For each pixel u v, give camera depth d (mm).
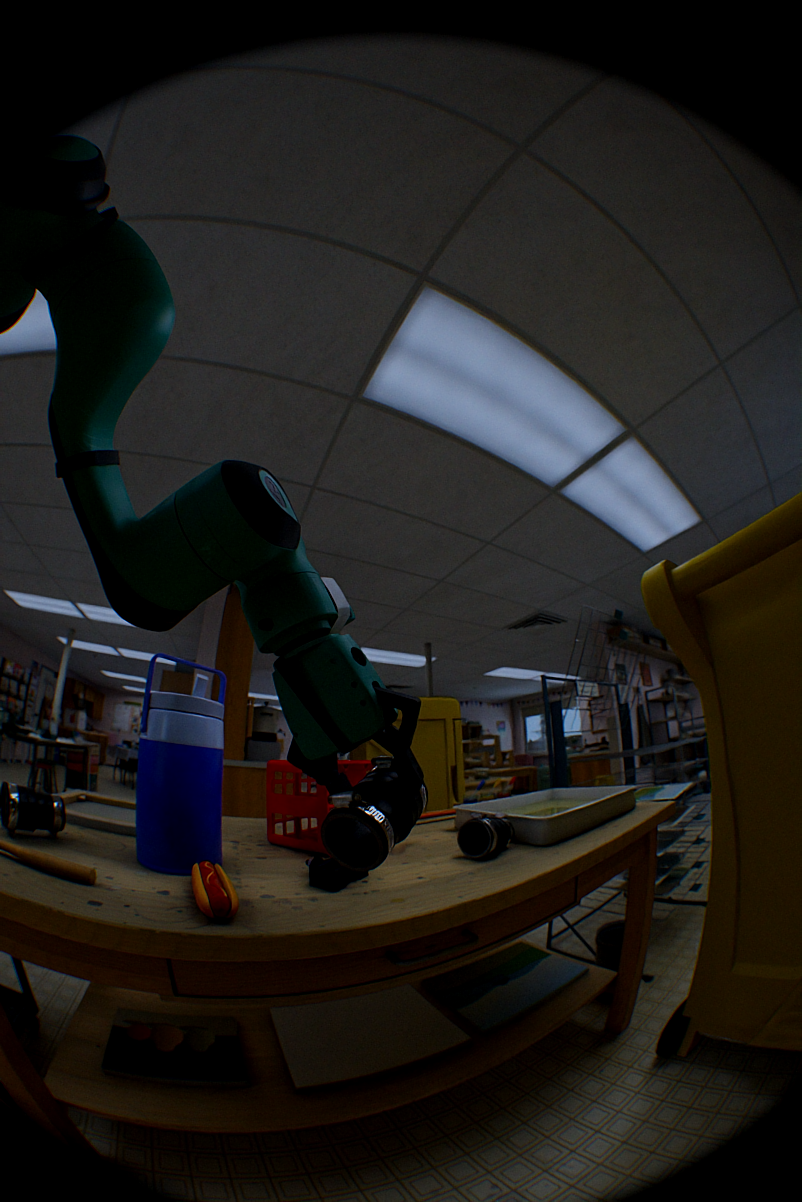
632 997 433
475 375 1117
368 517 2013
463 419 1340
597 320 778
